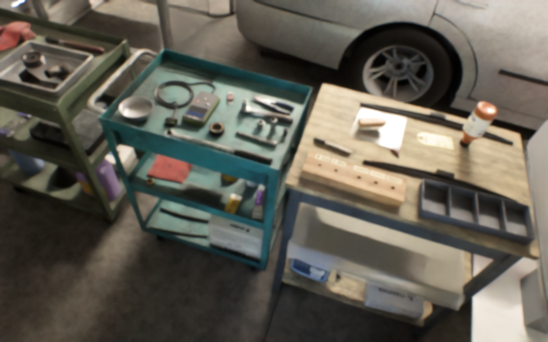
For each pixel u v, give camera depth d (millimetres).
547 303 1054
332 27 2280
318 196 1107
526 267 1698
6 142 1607
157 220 1815
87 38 1563
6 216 1898
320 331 1669
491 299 1584
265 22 2415
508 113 2364
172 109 1328
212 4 3463
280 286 1786
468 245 1105
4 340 1537
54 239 1842
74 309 1636
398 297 1585
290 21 2344
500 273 1147
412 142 1262
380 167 1177
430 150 1244
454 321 1743
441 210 1085
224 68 1467
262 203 1515
